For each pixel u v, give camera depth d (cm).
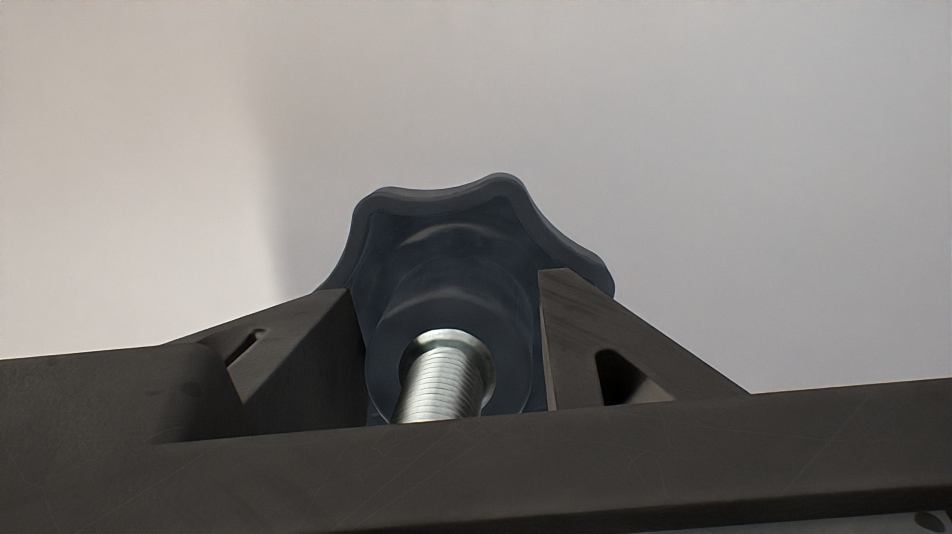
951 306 20.5
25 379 5.2
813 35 17.1
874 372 21.8
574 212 19.6
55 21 17.8
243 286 21.3
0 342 22.8
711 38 17.2
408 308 9.7
